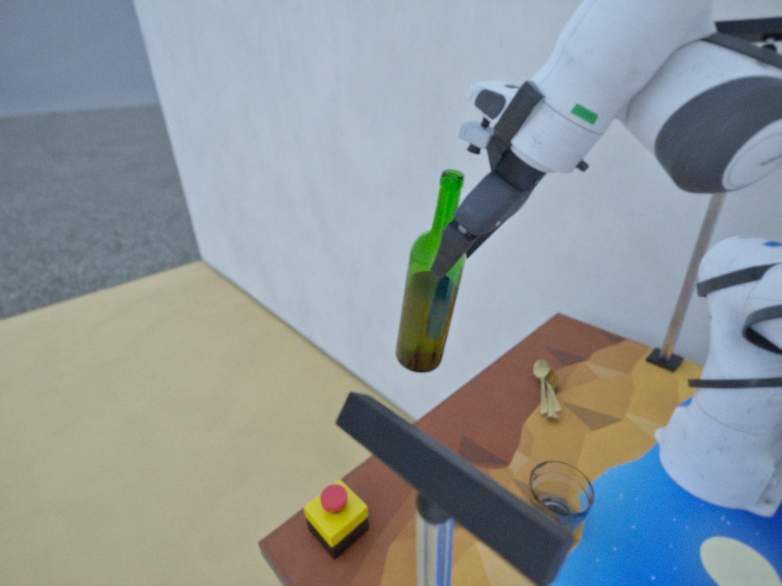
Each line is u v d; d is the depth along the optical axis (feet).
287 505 5.680
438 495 0.863
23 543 5.352
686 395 2.912
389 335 6.604
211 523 5.495
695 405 2.227
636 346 3.410
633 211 3.355
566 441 2.605
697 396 2.216
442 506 0.852
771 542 2.035
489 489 0.815
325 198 6.636
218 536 5.340
